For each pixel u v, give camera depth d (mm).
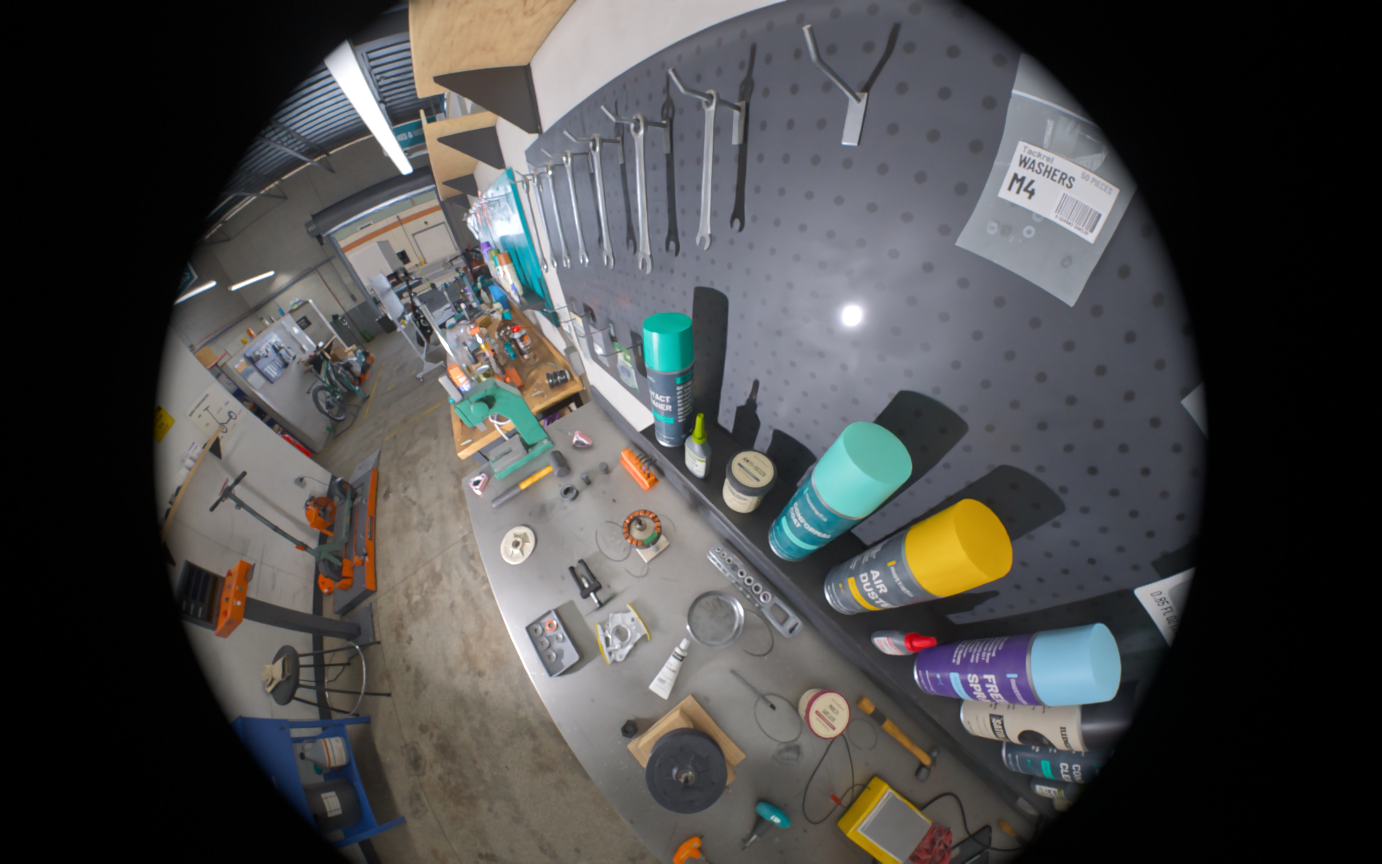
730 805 327
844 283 166
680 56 111
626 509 809
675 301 339
